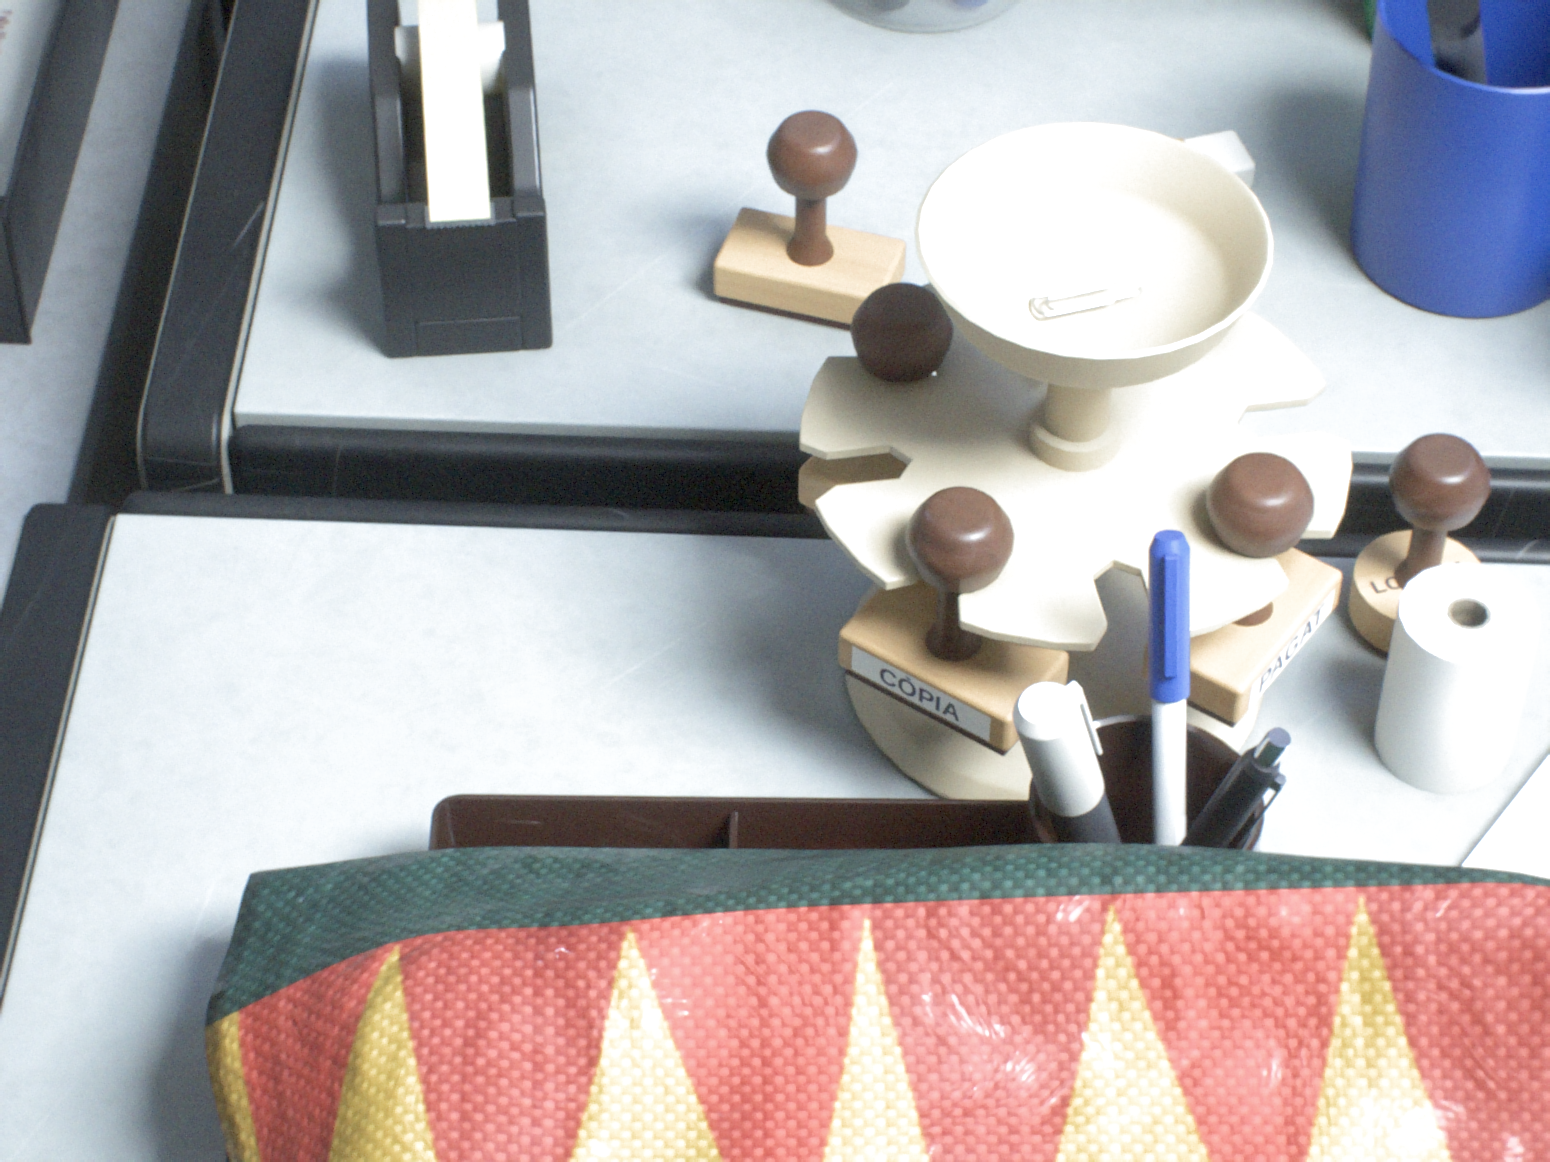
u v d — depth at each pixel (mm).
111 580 1137
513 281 1185
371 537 1150
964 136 1285
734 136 1285
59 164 1421
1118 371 961
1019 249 1017
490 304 1192
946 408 1051
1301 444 1041
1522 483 1171
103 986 1030
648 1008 902
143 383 1501
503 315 1196
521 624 1125
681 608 1130
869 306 1050
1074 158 1020
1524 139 1161
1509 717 1064
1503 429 1186
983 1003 896
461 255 1175
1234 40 1323
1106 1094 888
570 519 1158
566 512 1159
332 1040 915
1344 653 1118
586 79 1306
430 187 1173
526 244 1174
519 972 909
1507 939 876
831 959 901
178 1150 992
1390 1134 881
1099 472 1033
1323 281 1234
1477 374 1203
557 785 1081
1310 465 1035
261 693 1105
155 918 1046
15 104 1469
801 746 1092
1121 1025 893
